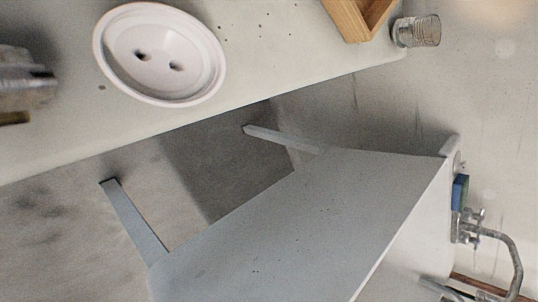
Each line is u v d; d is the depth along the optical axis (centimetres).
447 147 52.4
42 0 10.6
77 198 48.8
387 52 45.7
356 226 32.9
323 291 23.8
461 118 57.0
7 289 40.1
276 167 102.9
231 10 19.8
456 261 85.6
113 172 54.4
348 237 31.0
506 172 58.0
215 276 26.7
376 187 41.5
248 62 22.3
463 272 87.0
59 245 46.7
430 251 69.2
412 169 45.7
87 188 50.2
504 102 50.1
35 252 43.4
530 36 41.6
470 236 69.4
